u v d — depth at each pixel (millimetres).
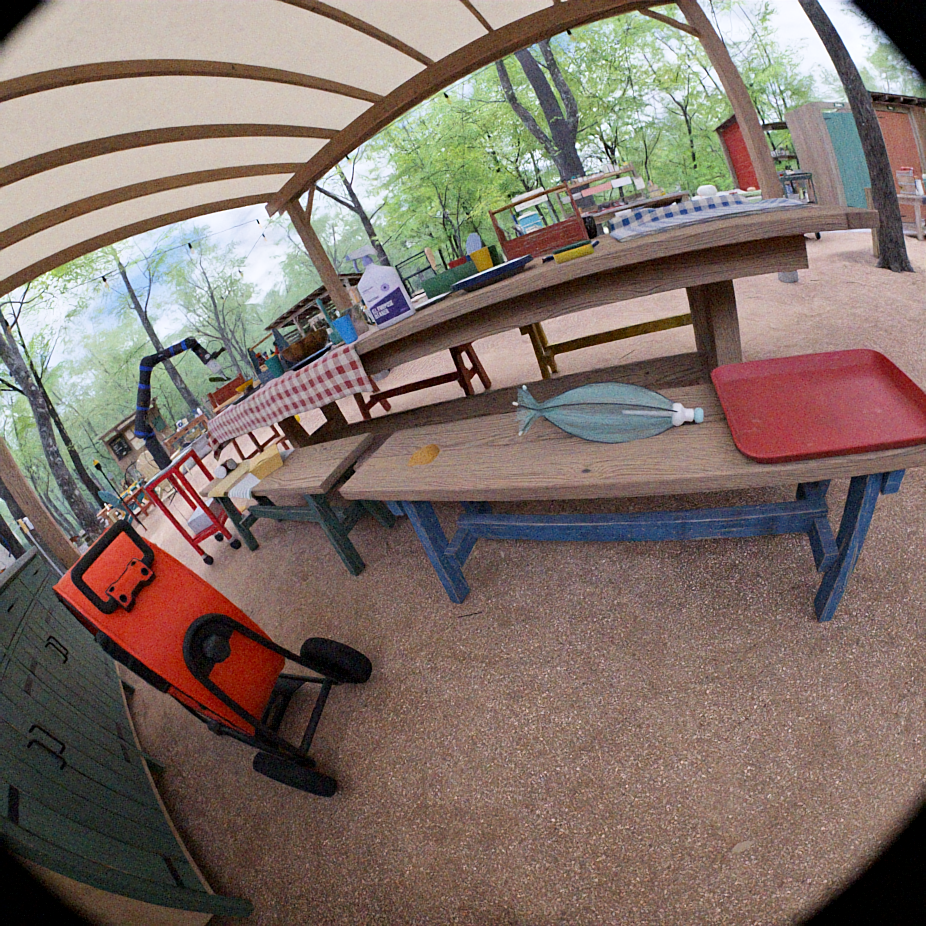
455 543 938
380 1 979
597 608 775
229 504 1751
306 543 1667
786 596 508
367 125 2365
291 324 13964
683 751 393
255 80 1309
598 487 524
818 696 300
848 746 177
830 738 219
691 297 1015
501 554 1084
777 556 595
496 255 1455
